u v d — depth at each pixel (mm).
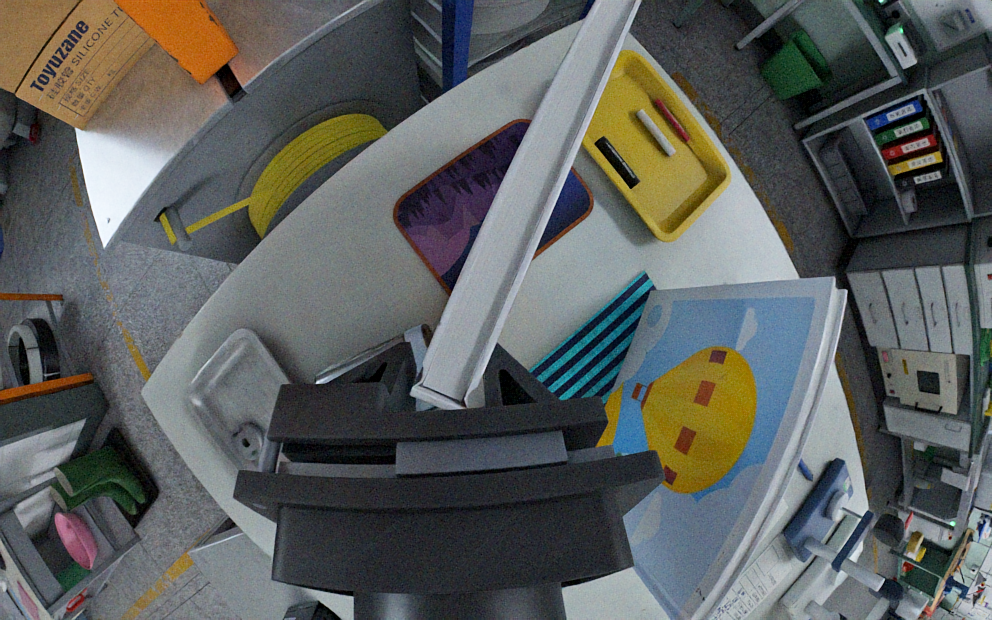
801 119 1378
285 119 449
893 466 1607
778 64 1192
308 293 311
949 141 583
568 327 350
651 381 293
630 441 282
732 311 227
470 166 332
